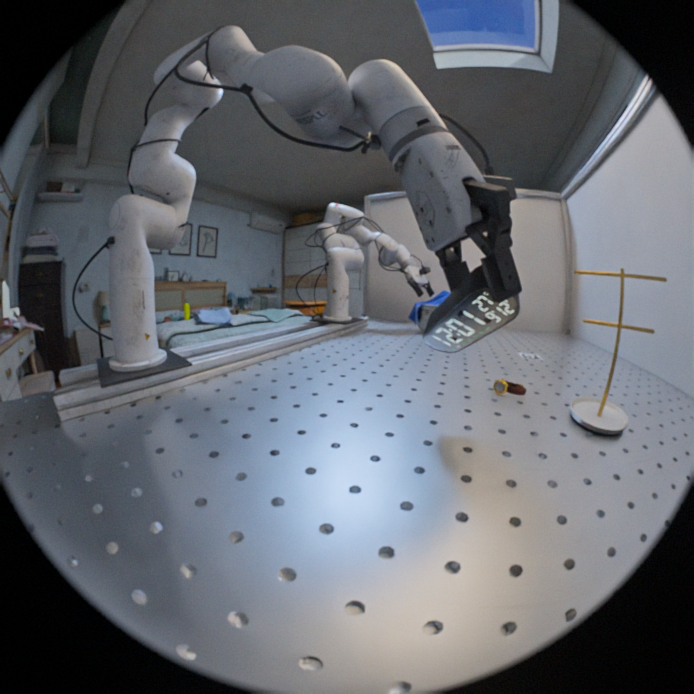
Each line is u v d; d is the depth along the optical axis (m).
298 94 0.144
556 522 0.080
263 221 4.031
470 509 0.131
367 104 0.180
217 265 3.464
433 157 0.154
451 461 0.199
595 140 0.751
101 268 1.742
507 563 0.067
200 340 1.342
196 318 2.389
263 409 0.309
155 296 2.398
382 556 0.107
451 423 0.274
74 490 0.057
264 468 0.190
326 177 3.260
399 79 0.154
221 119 1.585
